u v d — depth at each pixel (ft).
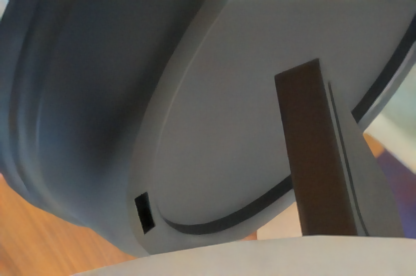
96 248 1.176
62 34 0.351
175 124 0.380
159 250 0.415
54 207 0.417
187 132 0.390
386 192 0.334
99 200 0.376
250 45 0.386
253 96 0.411
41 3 0.349
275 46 0.400
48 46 0.353
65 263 1.151
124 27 0.340
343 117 0.308
